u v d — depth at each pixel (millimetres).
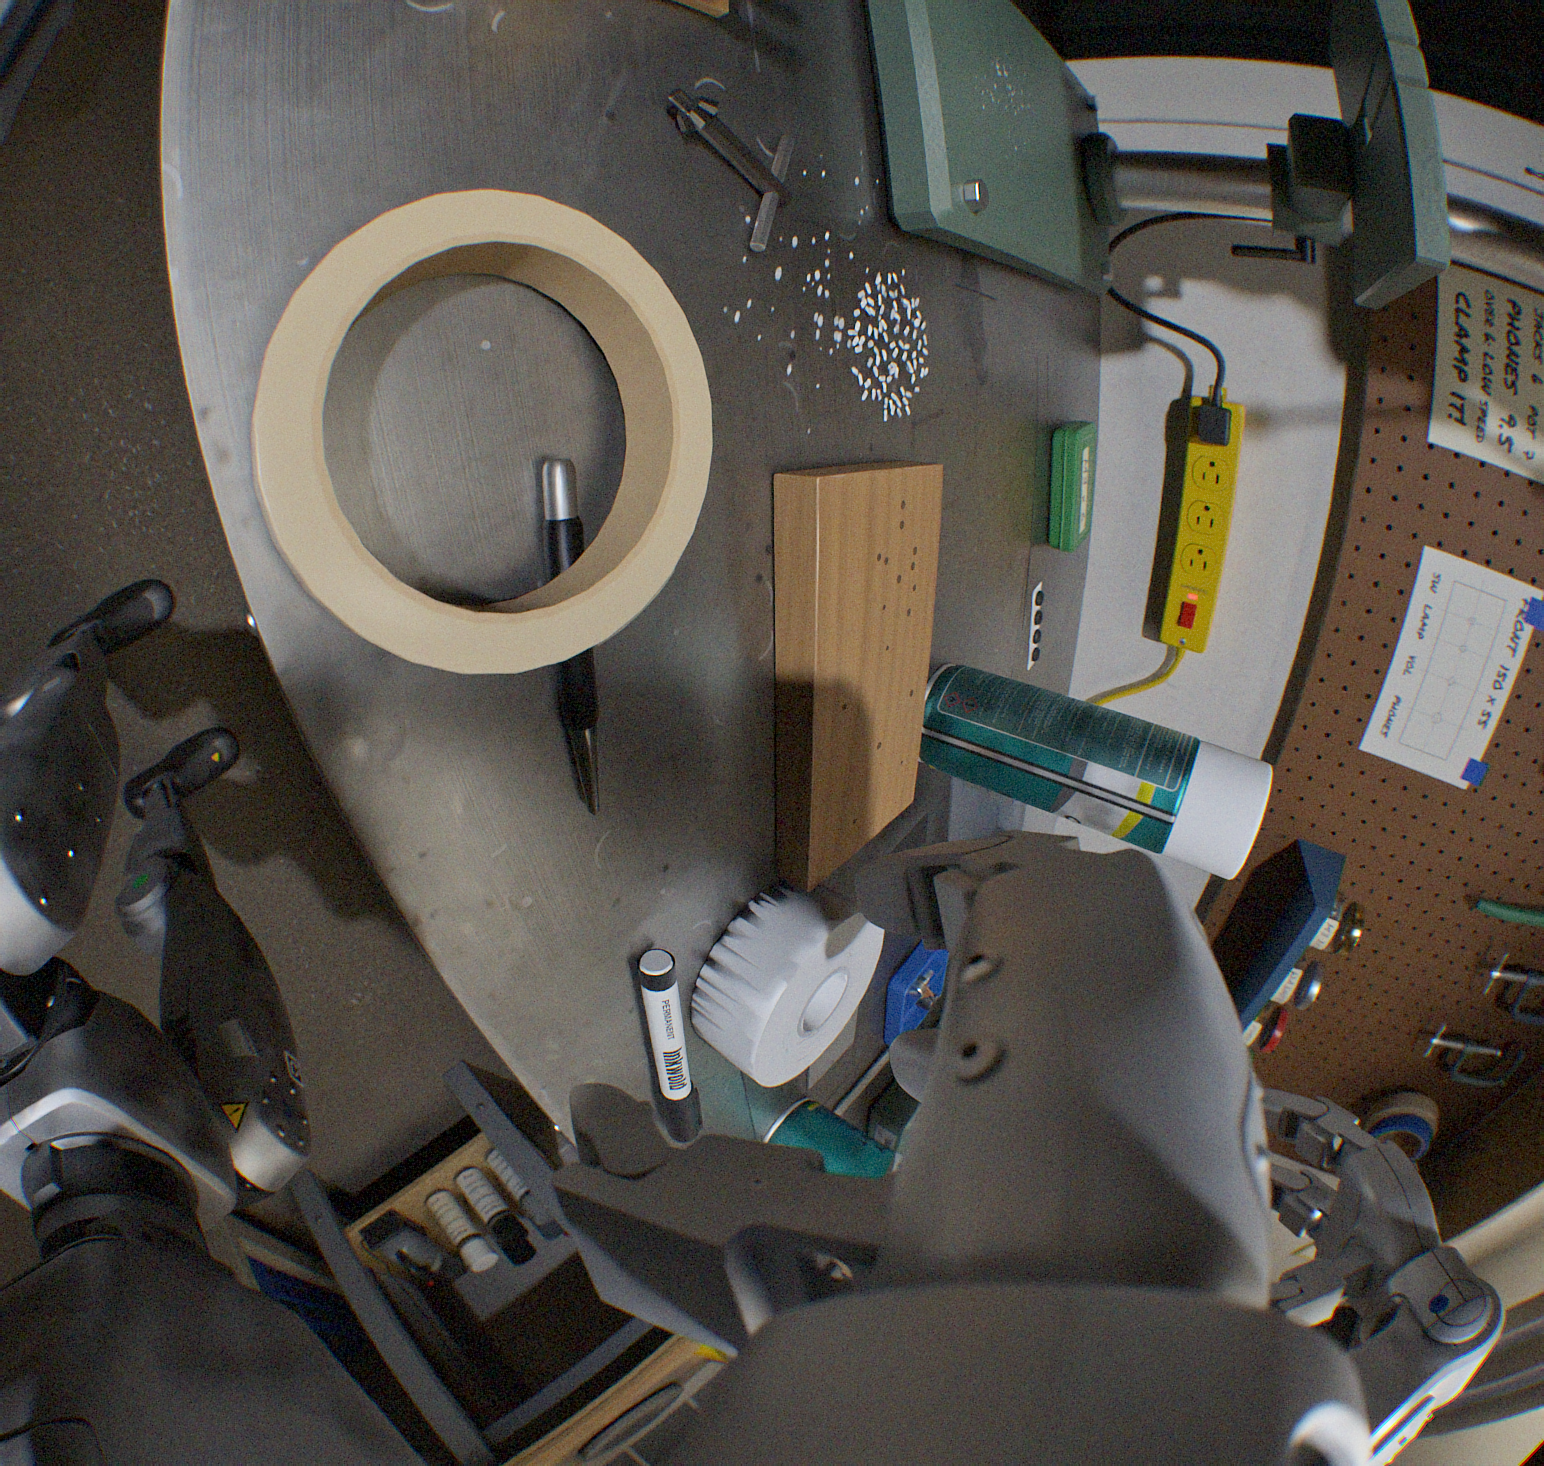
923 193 183
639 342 127
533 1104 1442
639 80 113
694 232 146
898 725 282
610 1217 69
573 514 143
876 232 200
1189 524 460
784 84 143
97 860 216
